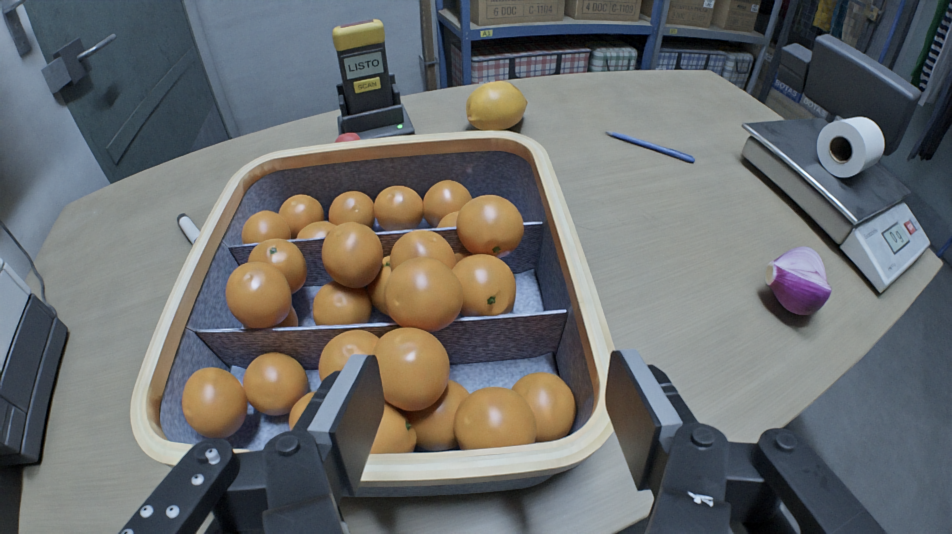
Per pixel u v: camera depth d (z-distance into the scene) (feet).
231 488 0.206
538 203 1.138
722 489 0.185
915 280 1.236
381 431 0.681
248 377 0.818
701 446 0.220
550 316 0.897
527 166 1.223
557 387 0.818
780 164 1.547
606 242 1.368
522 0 4.626
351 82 1.590
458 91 2.197
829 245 1.379
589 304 0.788
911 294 1.181
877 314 1.123
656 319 1.150
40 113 1.382
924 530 2.099
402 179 1.303
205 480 0.191
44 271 1.265
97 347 1.022
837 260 1.319
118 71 2.309
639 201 1.526
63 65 1.506
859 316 1.123
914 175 5.280
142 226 1.459
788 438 0.206
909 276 1.253
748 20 5.871
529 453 0.592
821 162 1.433
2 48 0.950
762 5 6.469
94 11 1.836
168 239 1.394
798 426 3.263
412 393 0.685
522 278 1.227
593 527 0.768
